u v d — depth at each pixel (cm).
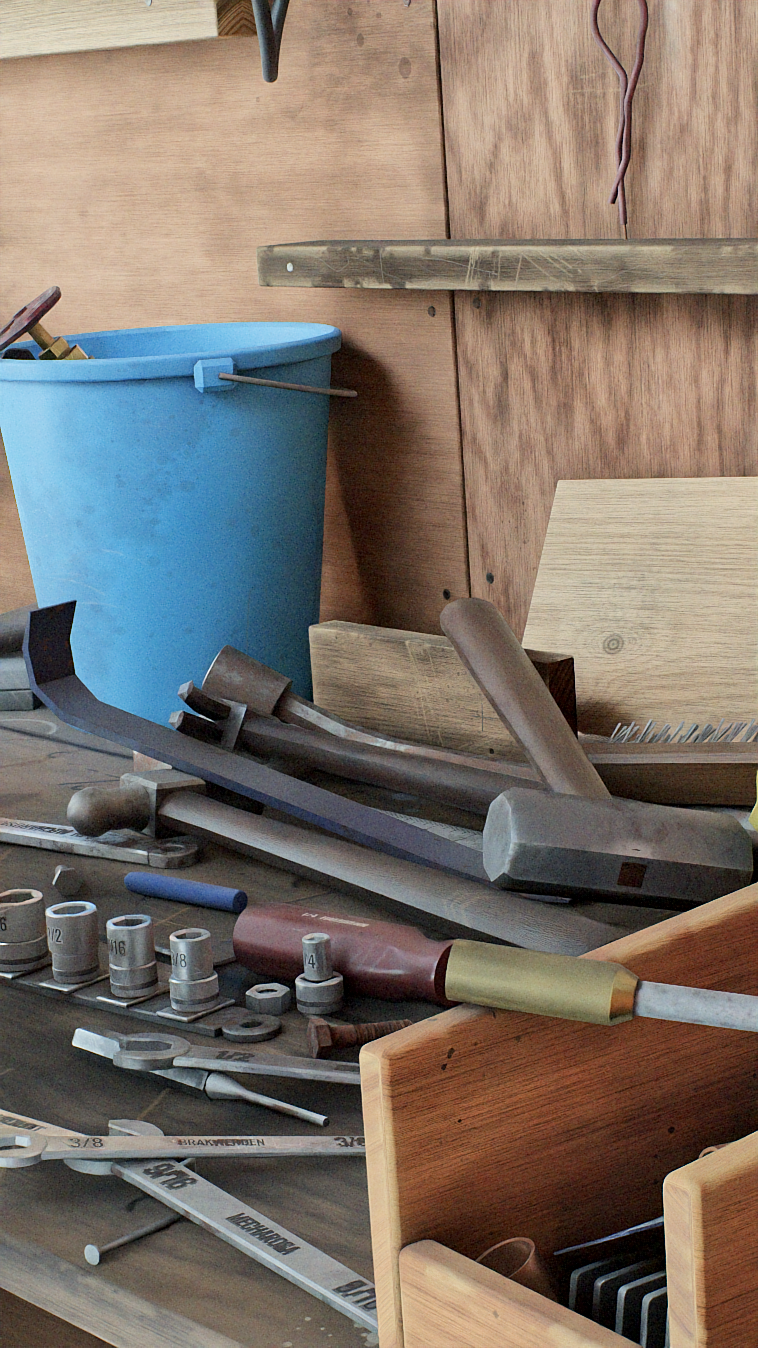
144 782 121.6
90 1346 82.3
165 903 114.0
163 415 137.8
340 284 143.6
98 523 140.2
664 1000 64.2
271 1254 76.8
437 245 138.2
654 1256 67.2
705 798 117.6
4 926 103.8
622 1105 68.4
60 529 141.7
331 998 98.9
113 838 122.0
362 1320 73.1
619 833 104.5
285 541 142.9
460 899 104.3
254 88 153.1
